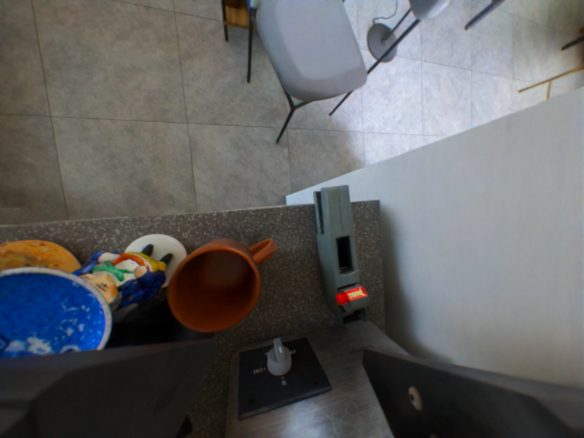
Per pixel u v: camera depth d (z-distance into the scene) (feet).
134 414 0.171
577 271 0.519
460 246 0.797
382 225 1.233
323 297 1.039
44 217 2.913
